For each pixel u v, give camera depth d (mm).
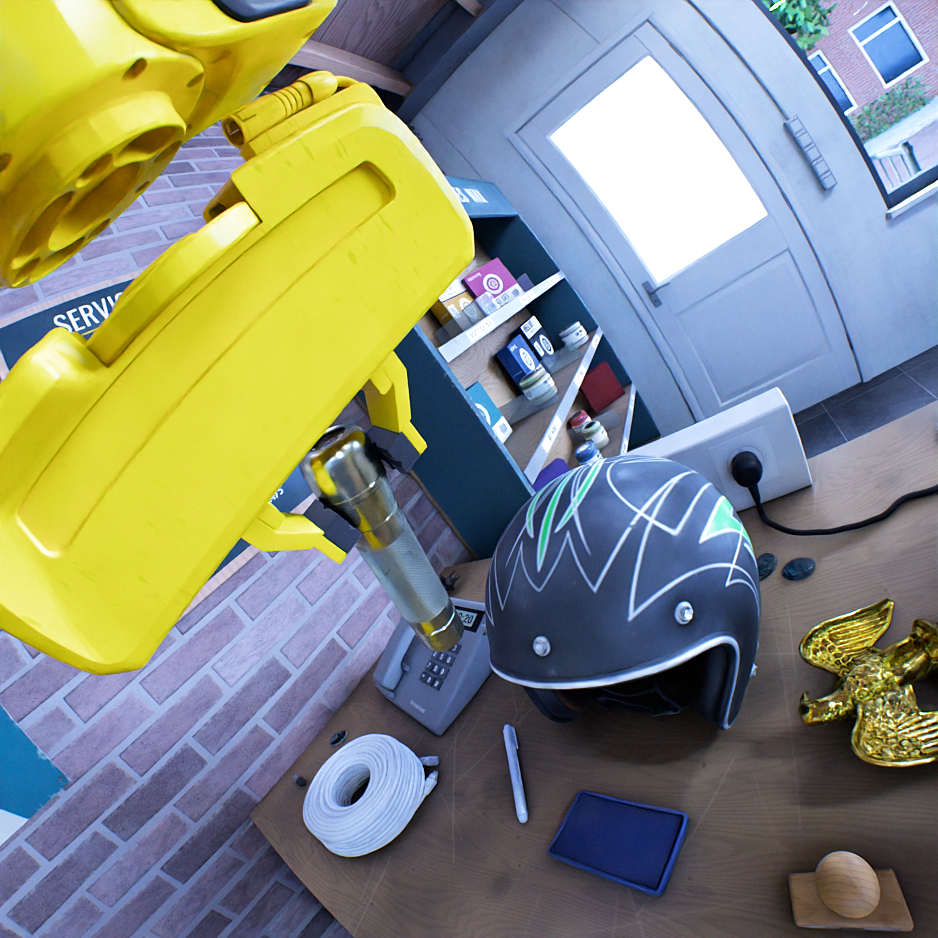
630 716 309
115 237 716
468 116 1835
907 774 86
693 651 185
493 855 249
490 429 809
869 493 264
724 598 199
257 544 117
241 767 502
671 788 213
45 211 60
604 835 205
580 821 231
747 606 205
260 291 98
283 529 125
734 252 1446
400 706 535
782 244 1276
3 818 242
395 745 409
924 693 108
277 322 100
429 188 123
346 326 114
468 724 444
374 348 122
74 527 76
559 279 1592
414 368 830
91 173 60
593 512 257
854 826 89
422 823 327
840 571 242
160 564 90
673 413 2007
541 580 250
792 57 807
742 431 387
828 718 140
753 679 242
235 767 497
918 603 151
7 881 199
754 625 209
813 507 326
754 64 931
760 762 175
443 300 1243
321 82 100
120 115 54
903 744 92
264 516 116
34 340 529
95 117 50
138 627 87
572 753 314
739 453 397
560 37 1350
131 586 85
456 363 1281
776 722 192
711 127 1223
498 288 1362
